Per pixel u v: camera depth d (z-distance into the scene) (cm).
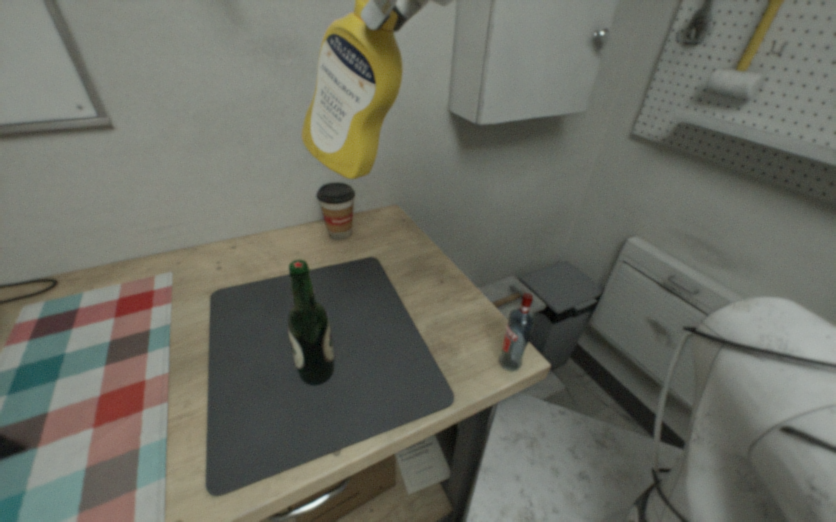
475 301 75.5
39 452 48.4
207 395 55.6
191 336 65.1
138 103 68.3
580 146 132.1
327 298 73.7
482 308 73.9
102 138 68.7
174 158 75.8
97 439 50.0
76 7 58.3
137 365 59.7
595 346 163.8
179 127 73.3
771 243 99.0
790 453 24.7
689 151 108.8
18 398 54.4
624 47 116.3
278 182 88.5
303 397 56.0
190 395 56.0
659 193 122.0
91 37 60.9
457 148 107.5
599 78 118.5
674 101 109.0
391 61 35.7
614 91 124.9
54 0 56.1
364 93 37.0
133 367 59.4
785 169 90.9
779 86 88.1
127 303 70.8
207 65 70.0
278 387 57.2
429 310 72.8
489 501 52.7
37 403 53.9
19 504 43.7
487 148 112.7
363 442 51.3
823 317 93.4
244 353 62.1
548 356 159.0
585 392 163.4
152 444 49.8
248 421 52.6
